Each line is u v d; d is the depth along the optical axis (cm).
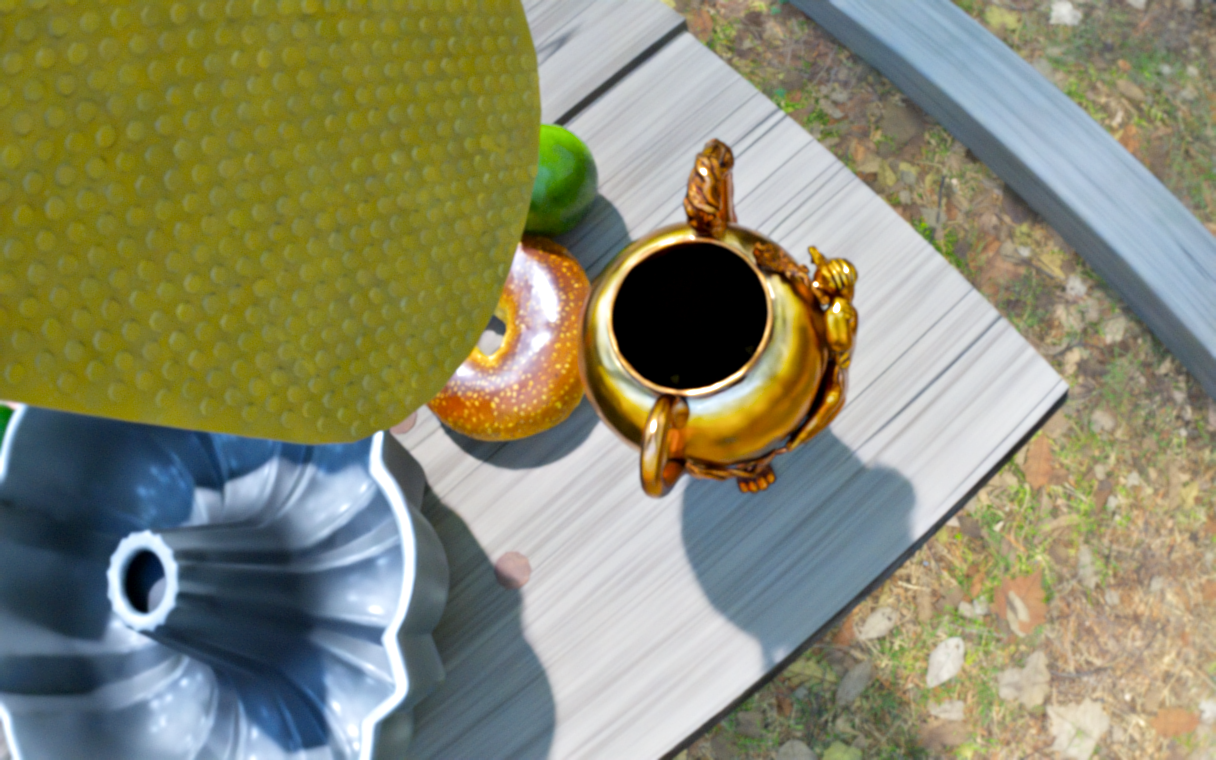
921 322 38.3
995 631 102.6
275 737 38.7
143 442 43.0
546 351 38.6
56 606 39.3
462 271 16.7
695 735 36.1
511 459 40.8
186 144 10.7
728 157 29.0
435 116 15.1
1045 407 35.9
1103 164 107.7
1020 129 111.9
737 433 28.1
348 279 14.1
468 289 17.0
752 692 36.4
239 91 11.4
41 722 33.8
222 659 35.6
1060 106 111.4
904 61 119.7
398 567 39.9
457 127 15.6
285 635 37.5
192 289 11.4
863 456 37.3
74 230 9.5
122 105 9.7
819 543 36.7
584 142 40.6
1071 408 108.1
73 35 8.8
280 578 37.6
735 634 36.3
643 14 46.6
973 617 104.0
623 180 43.7
